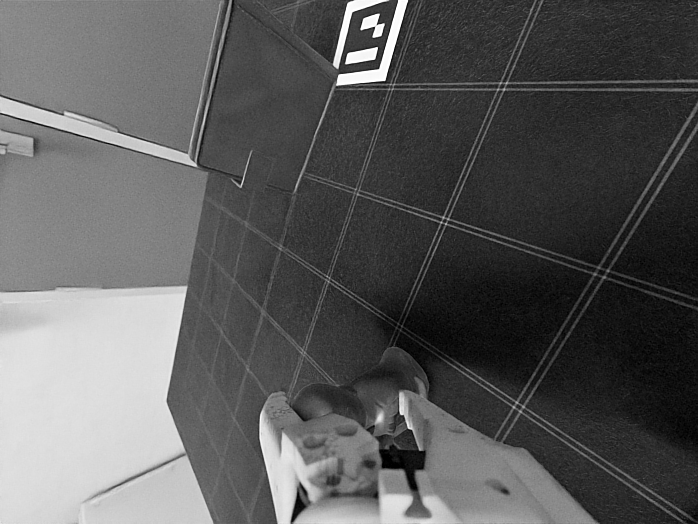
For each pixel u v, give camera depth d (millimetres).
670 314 108
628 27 118
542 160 137
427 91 179
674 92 109
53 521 1189
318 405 111
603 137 122
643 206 114
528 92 141
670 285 108
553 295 133
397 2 195
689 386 105
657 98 112
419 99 182
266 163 230
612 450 118
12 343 844
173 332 1197
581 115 127
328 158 239
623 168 118
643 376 113
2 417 906
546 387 134
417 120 183
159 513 1272
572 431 127
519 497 55
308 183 256
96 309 959
